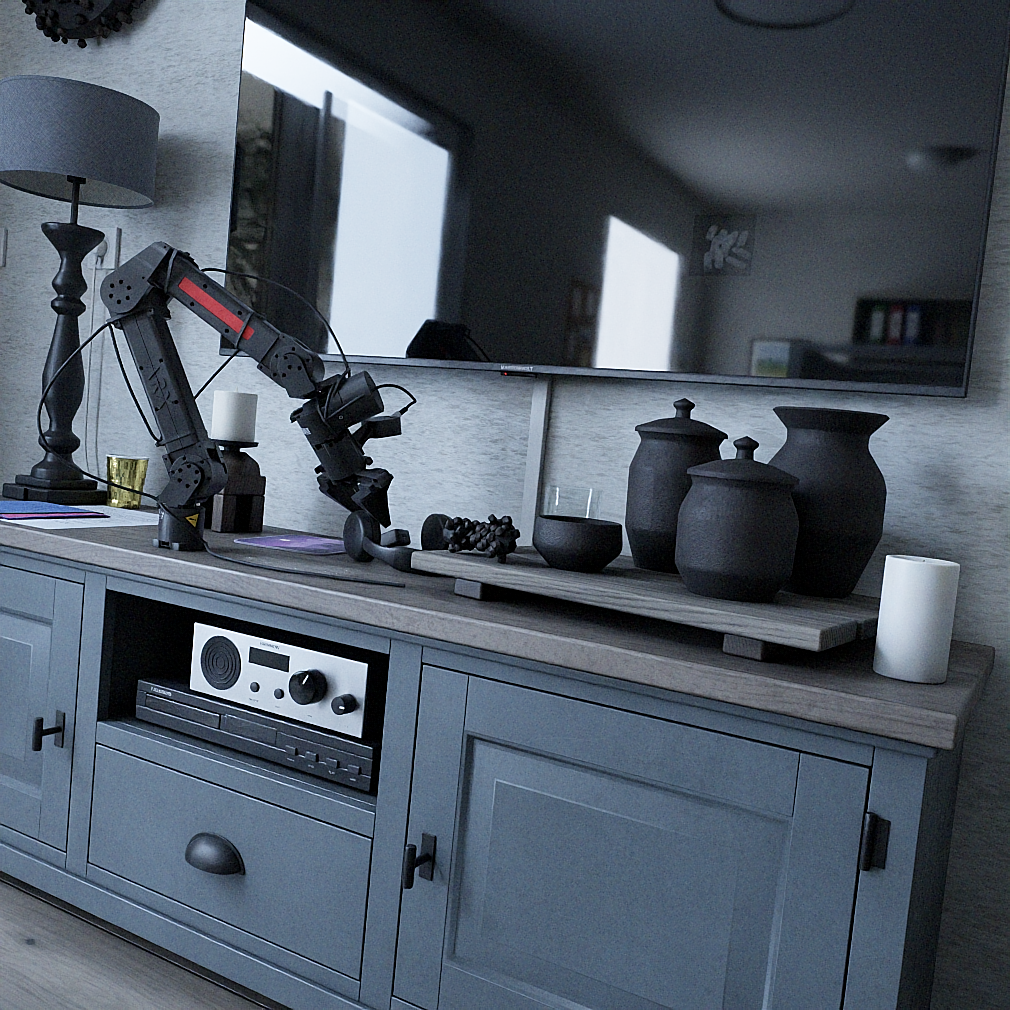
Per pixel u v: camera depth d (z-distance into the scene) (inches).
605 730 40.33
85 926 56.70
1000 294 48.96
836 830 35.91
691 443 49.12
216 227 74.80
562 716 41.28
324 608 46.30
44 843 57.96
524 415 62.07
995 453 49.14
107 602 55.22
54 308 72.17
